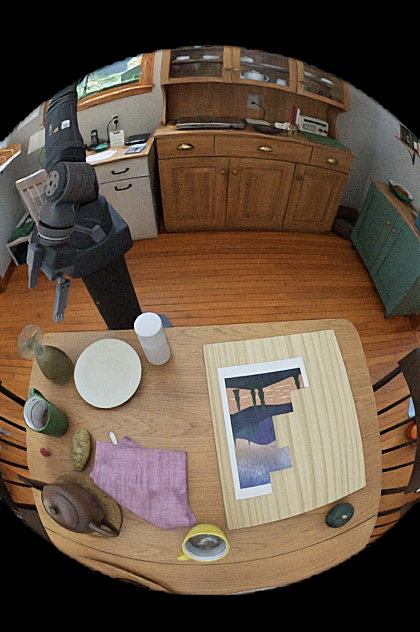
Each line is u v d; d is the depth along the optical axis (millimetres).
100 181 1351
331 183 1491
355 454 468
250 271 1738
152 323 492
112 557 312
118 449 475
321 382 568
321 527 375
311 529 376
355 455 466
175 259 1784
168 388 565
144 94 1151
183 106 1292
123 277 865
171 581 279
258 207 1710
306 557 318
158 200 1851
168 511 408
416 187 1124
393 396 1268
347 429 503
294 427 514
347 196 2041
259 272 1736
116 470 446
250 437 503
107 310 934
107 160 1218
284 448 488
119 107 1214
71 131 268
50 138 260
